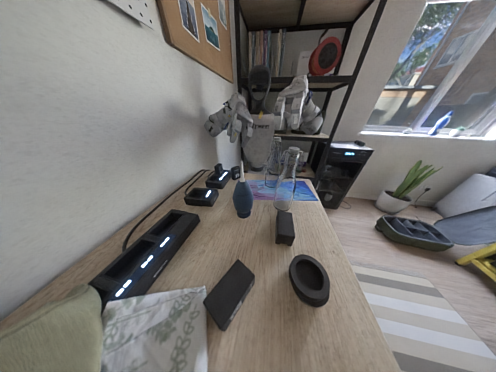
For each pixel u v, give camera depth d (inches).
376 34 36.75
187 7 15.47
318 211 13.59
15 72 6.07
